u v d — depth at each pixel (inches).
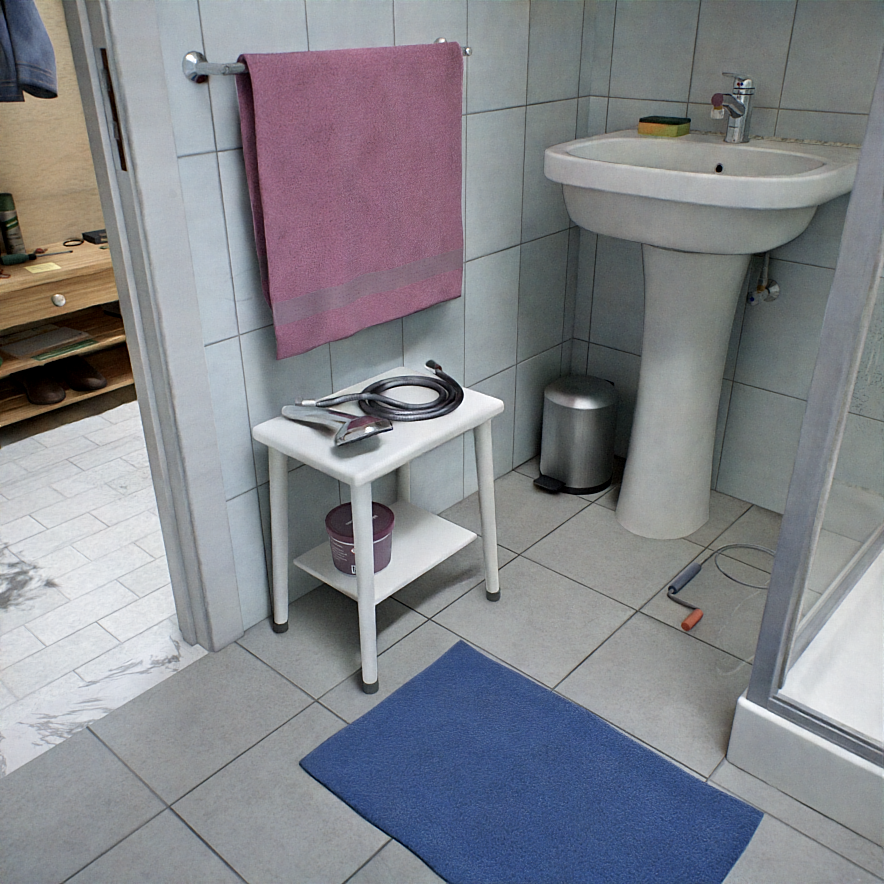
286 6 53.54
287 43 54.37
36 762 56.15
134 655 65.09
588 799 52.82
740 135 69.14
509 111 72.30
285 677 62.83
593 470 84.41
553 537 78.75
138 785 54.42
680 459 75.43
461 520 81.41
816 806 52.17
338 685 62.06
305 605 70.22
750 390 79.69
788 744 51.94
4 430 99.11
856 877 48.55
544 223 80.92
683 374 71.84
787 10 66.83
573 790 53.48
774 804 52.83
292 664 64.04
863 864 49.26
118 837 51.11
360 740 57.02
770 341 76.79
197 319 54.95
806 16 66.11
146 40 47.20
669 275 68.07
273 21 53.17
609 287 85.92
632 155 72.91
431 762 55.50
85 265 95.37
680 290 68.29
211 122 52.08
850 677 57.57
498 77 70.01
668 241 62.23
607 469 85.51
